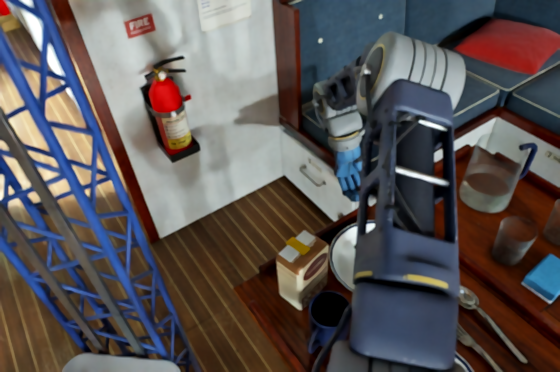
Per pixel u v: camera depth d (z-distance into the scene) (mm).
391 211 408
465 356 868
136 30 1475
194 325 1774
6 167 437
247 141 2058
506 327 903
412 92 473
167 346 1719
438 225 1100
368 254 418
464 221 1103
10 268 2043
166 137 1665
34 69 349
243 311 1801
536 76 2037
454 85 488
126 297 1889
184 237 2098
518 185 1175
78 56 1417
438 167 1212
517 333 893
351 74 659
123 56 1504
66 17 1333
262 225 2116
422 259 391
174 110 1586
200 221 2163
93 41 1422
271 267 1023
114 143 1668
